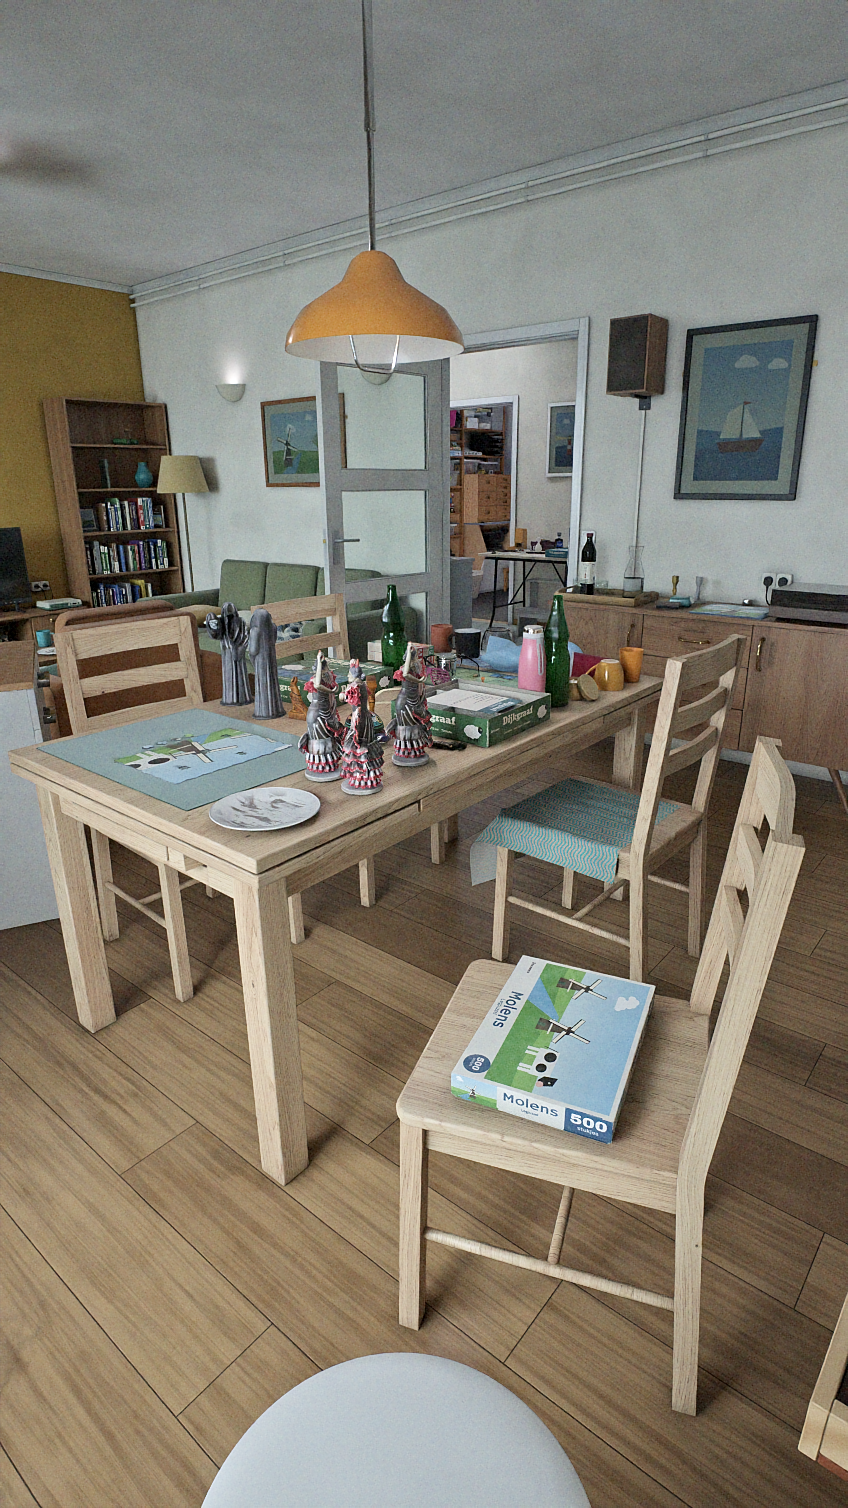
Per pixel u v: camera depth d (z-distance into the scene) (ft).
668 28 8.525
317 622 14.456
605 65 9.321
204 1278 4.519
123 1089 5.975
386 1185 5.136
